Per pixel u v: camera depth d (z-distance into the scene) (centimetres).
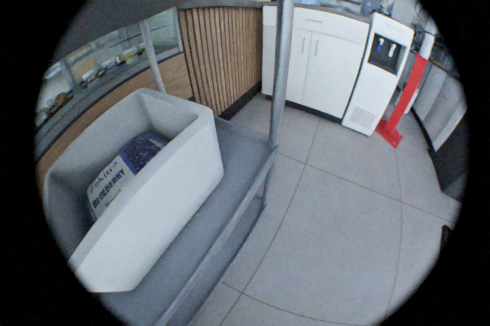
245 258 58.1
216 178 28.7
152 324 9.7
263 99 147.5
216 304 41.5
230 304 42.0
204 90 86.1
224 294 45.4
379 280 39.0
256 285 48.8
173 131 31.5
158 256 18.8
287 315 37.2
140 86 47.7
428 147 100.0
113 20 12.3
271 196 80.5
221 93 101.8
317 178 87.0
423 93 115.0
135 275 13.8
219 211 26.7
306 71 102.9
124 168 23.9
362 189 78.8
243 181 31.2
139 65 44.6
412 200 65.7
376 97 86.3
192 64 70.7
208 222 25.1
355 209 70.6
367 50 70.2
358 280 42.9
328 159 96.5
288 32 17.8
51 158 19.4
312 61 94.7
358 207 71.2
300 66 102.0
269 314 38.3
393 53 65.2
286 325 33.5
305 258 56.4
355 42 69.1
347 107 108.4
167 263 18.9
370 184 80.5
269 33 94.7
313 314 35.7
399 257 43.6
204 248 21.7
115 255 10.5
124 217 11.7
